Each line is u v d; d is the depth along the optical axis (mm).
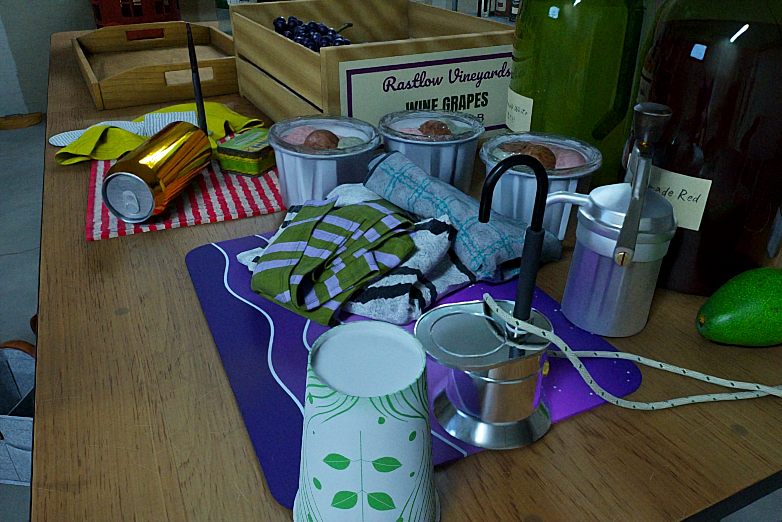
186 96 1063
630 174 485
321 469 286
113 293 532
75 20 3424
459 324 382
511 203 601
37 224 2316
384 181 558
